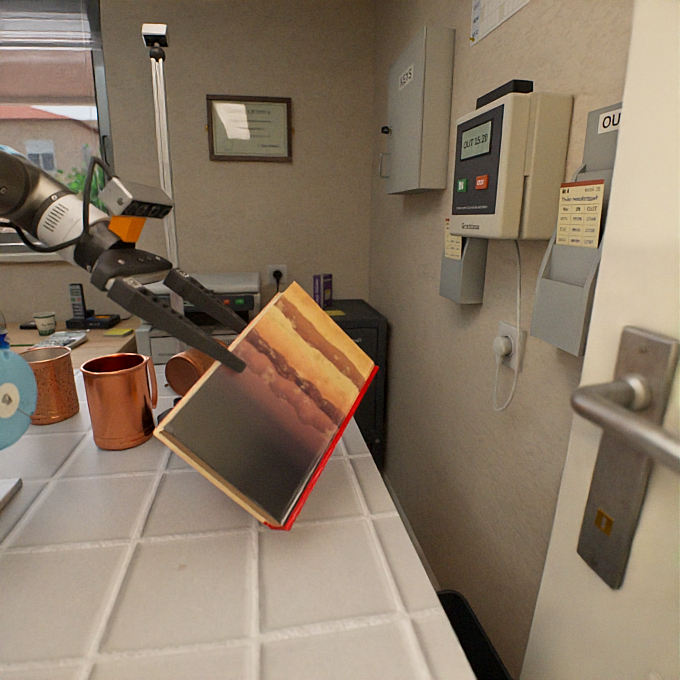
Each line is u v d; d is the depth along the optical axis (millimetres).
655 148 276
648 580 294
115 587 354
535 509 759
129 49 1538
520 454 803
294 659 297
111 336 1506
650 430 221
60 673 280
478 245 888
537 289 646
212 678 282
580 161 616
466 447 1029
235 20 1573
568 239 593
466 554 1043
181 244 1760
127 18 1510
